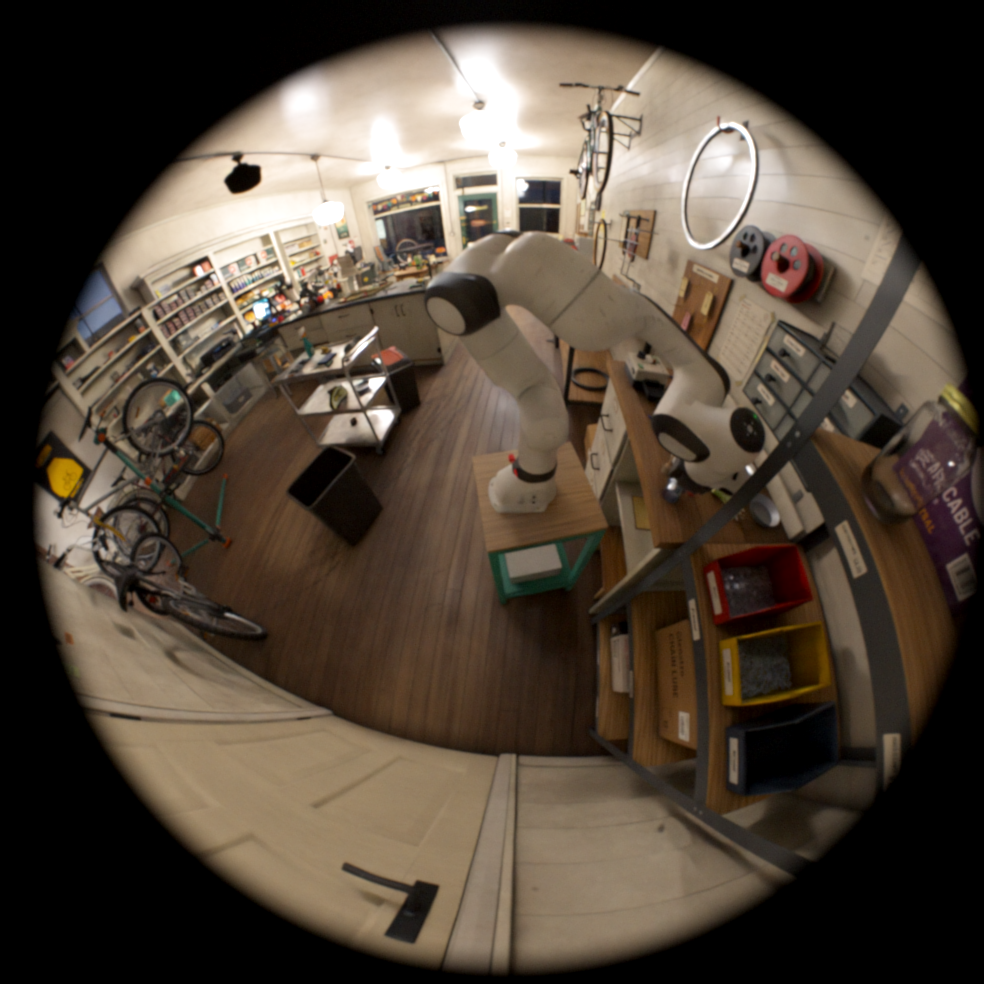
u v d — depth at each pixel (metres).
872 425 0.234
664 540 0.587
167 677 0.446
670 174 0.813
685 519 0.616
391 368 1.953
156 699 0.297
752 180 0.324
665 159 0.786
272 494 1.858
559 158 3.078
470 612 1.359
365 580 1.458
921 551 0.115
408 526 1.662
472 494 1.789
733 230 0.521
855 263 0.204
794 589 0.382
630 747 0.582
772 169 0.271
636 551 0.942
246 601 1.332
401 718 1.039
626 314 0.284
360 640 1.258
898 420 0.218
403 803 0.444
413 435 2.147
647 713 0.621
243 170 0.745
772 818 0.208
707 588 0.472
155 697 0.301
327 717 0.945
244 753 0.365
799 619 0.400
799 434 0.239
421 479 1.876
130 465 0.814
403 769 0.658
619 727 0.881
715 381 0.345
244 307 2.380
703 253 0.820
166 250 0.967
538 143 2.376
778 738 0.269
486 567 1.501
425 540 1.605
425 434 2.145
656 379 0.885
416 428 2.196
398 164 2.771
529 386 0.593
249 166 0.755
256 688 0.894
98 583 0.825
